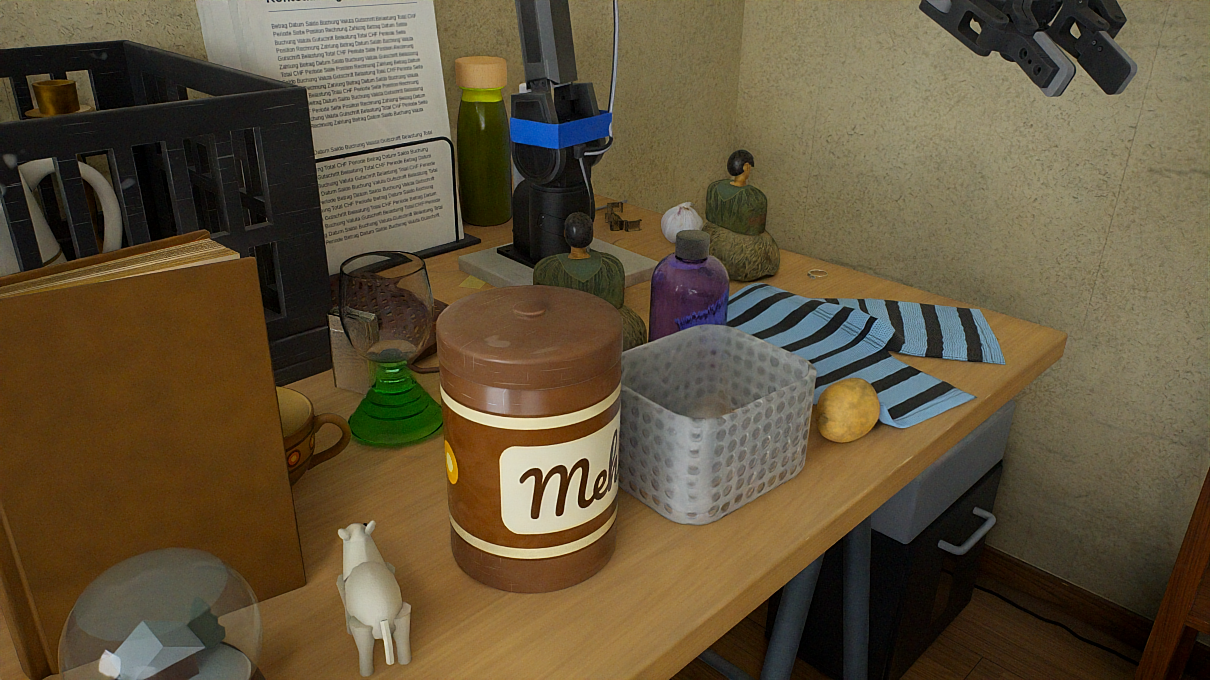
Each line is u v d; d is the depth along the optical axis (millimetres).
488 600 522
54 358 410
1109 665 1500
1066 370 1491
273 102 667
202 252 458
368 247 986
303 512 594
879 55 1555
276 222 699
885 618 1339
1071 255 1431
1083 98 1353
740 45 1739
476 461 496
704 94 1708
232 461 476
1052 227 1439
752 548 569
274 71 876
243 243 685
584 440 493
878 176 1623
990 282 1536
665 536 578
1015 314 1523
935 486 1281
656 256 1048
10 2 894
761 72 1729
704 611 517
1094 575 1561
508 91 1372
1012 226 1482
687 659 512
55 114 782
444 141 1029
